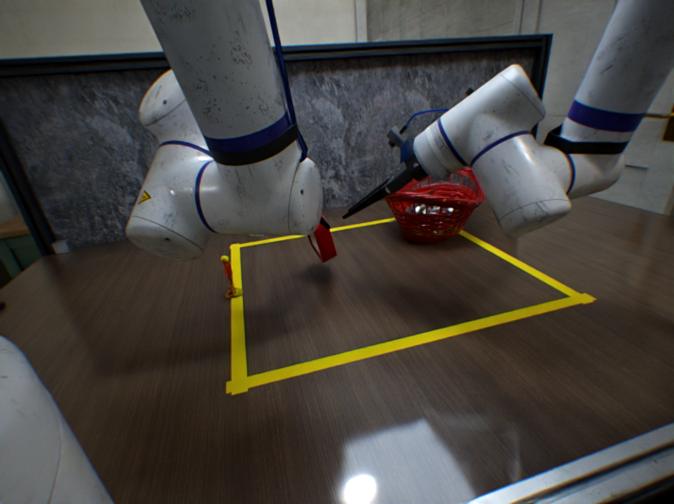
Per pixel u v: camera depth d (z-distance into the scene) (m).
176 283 0.874
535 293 0.711
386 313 0.686
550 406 0.462
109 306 0.793
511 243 0.942
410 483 0.384
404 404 0.482
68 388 0.561
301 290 0.794
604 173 0.560
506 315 0.650
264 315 0.712
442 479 0.386
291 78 1.148
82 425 0.491
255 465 0.417
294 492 0.385
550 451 0.406
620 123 0.506
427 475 0.391
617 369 0.511
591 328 0.599
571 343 0.569
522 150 0.515
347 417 0.470
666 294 0.674
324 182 1.320
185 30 0.278
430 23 2.774
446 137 0.577
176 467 0.422
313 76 1.164
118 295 0.838
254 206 0.407
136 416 0.498
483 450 0.413
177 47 0.290
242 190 0.392
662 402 0.454
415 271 0.837
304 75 1.155
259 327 0.675
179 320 0.718
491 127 0.533
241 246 1.070
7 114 0.987
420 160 0.615
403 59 1.221
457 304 0.696
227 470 0.414
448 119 0.578
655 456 0.358
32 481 0.099
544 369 0.522
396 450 0.421
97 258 1.069
